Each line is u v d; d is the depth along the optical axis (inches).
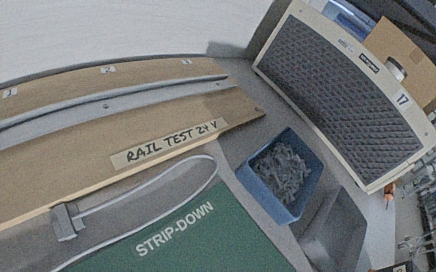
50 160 4.26
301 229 7.46
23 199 3.05
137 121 6.98
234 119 9.82
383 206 12.53
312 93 12.86
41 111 4.72
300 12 11.27
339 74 10.89
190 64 11.70
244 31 14.76
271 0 13.09
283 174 8.86
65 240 3.46
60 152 4.61
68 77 6.54
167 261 4.52
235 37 14.75
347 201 9.11
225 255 5.37
